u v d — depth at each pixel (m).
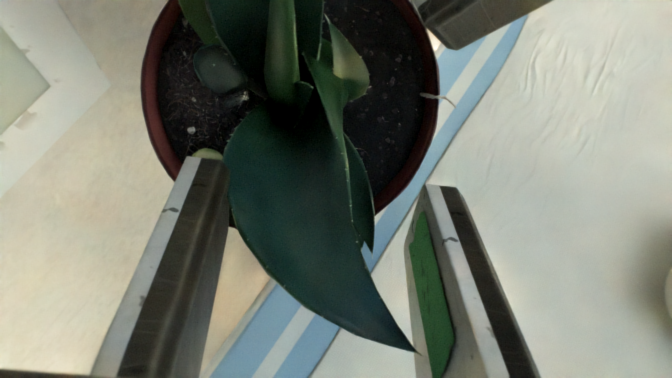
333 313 0.100
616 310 0.356
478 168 0.394
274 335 0.348
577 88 0.422
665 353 0.346
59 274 0.276
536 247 0.372
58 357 0.323
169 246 0.083
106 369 0.063
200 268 0.083
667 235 0.377
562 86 0.423
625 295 0.360
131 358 0.065
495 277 0.089
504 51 0.437
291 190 0.118
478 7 0.112
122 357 0.065
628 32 0.444
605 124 0.410
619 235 0.376
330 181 0.113
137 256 0.341
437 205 0.105
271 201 0.115
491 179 0.391
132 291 0.074
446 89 0.422
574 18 0.449
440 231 0.098
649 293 0.361
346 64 0.131
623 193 0.388
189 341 0.078
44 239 0.249
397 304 0.355
